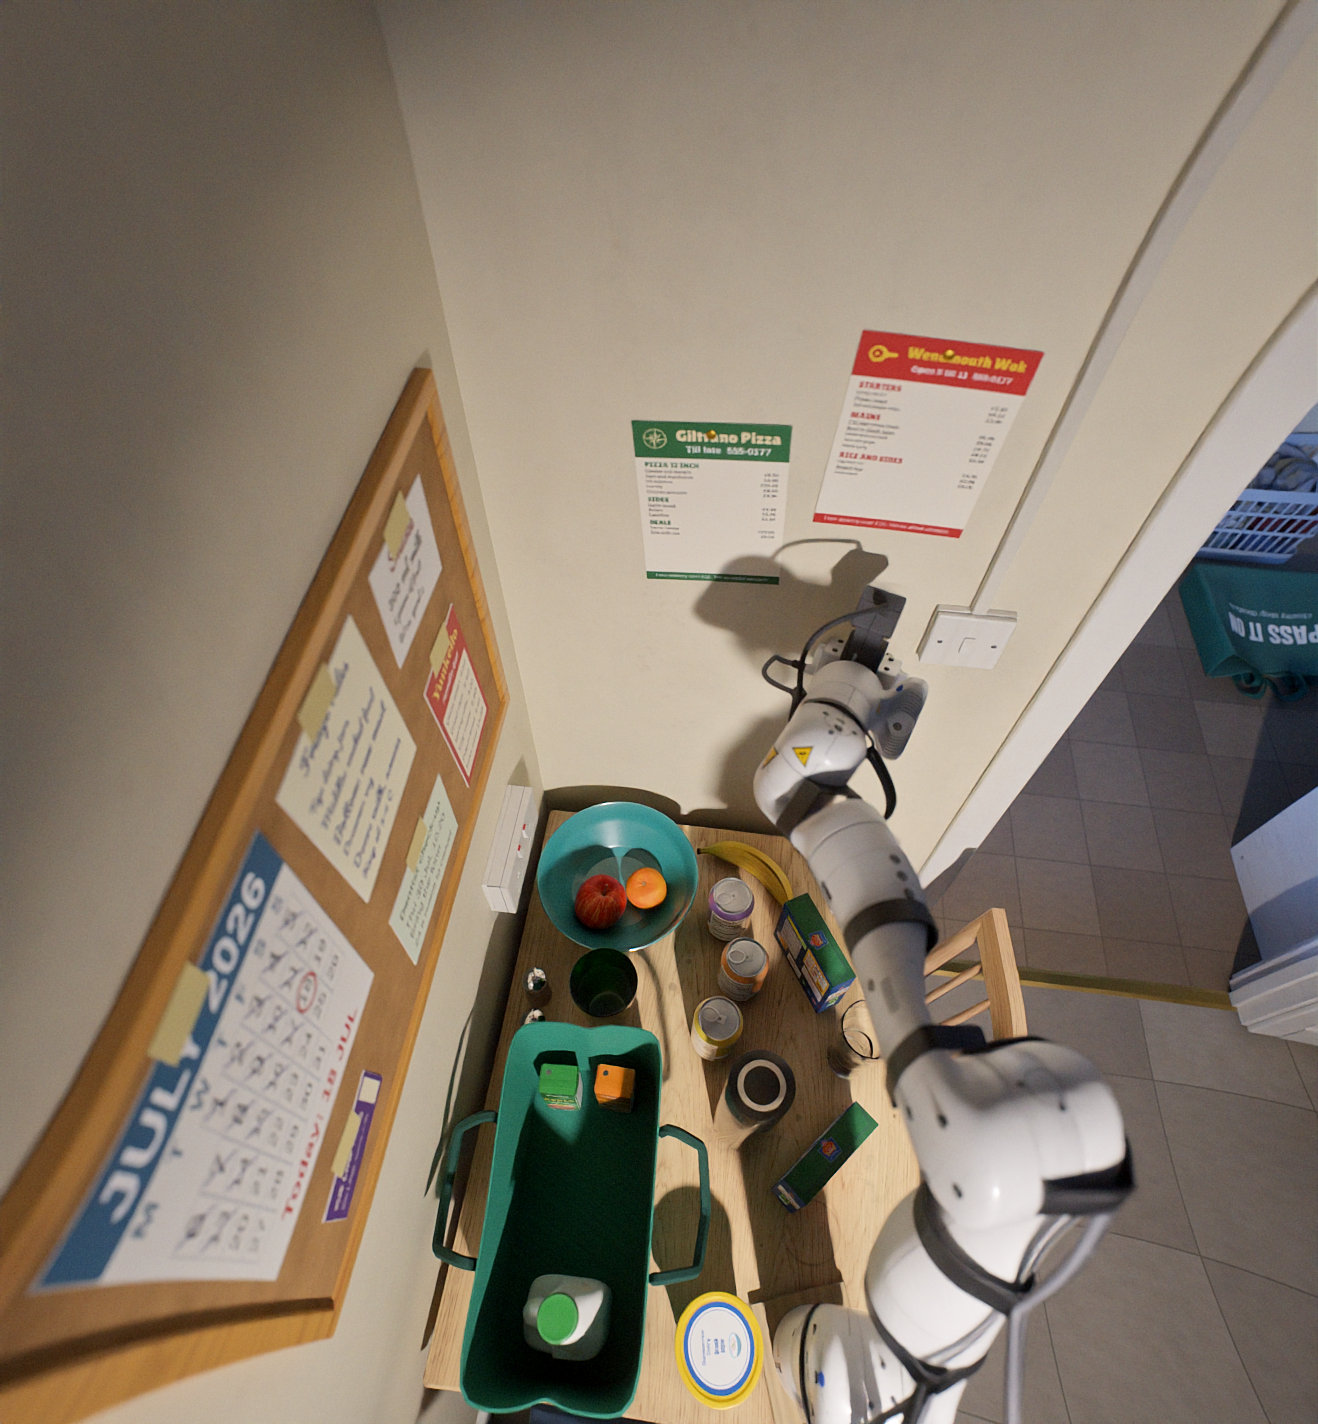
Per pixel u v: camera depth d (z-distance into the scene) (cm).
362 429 59.9
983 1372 160.5
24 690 32.9
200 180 40.2
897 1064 54.1
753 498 85.5
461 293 71.4
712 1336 93.4
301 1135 59.8
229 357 43.5
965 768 121.5
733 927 122.8
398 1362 95.5
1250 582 259.8
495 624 100.6
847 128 57.9
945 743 117.0
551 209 64.8
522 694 118.8
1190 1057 191.0
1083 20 53.1
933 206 61.2
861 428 77.3
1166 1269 170.0
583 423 80.7
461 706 86.6
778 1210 109.7
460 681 85.3
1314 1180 179.8
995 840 220.7
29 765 33.6
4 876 33.1
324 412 54.1
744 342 71.9
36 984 35.4
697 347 72.8
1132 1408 160.1
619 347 73.8
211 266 41.4
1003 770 118.2
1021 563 88.3
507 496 89.5
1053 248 62.6
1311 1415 163.1
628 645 107.7
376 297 59.7
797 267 66.1
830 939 116.5
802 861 136.9
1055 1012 196.3
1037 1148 47.5
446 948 95.3
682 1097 117.2
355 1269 77.4
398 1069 79.5
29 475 32.2
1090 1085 49.8
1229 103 55.1
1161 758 235.1
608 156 61.2
